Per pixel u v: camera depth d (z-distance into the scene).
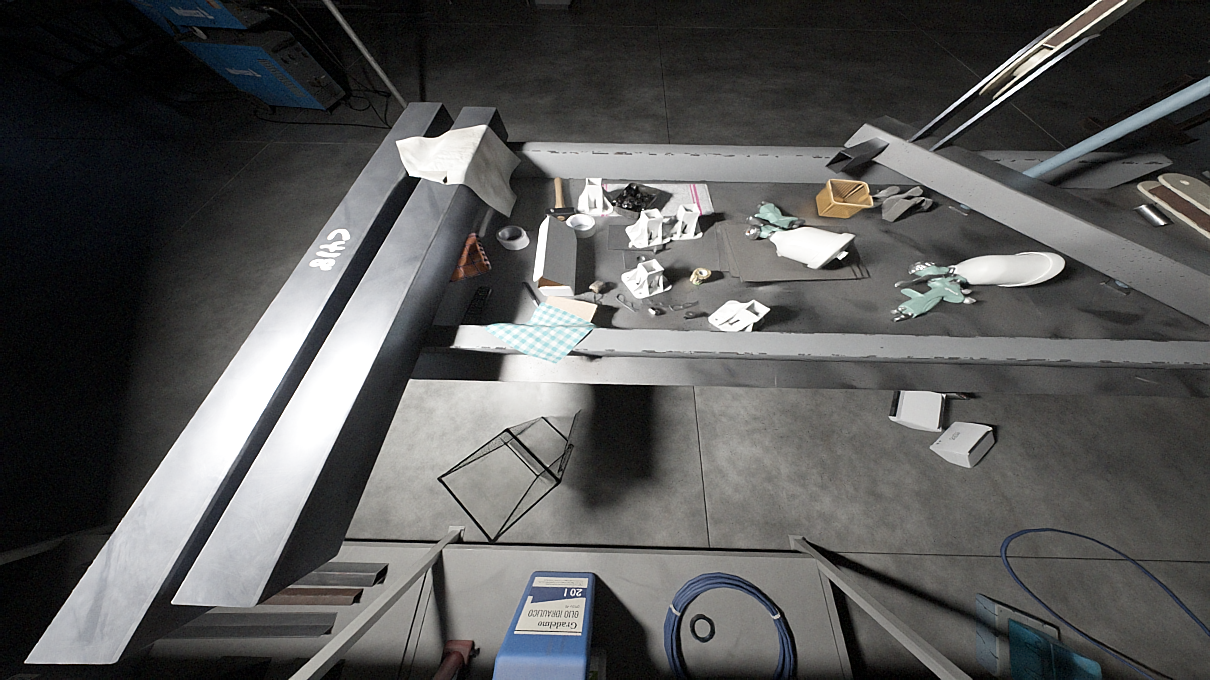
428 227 0.562
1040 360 0.537
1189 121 2.469
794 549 1.140
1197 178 0.975
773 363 0.649
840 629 0.943
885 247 0.818
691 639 0.927
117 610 0.298
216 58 2.209
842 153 0.778
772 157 0.844
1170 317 0.712
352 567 0.985
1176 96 0.550
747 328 0.658
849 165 0.779
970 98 0.644
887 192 0.860
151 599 0.303
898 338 0.556
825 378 0.633
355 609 0.957
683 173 0.917
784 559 1.026
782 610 0.962
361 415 0.414
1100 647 0.986
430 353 0.656
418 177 0.699
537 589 0.907
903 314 0.691
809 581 0.998
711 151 0.845
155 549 0.322
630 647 0.918
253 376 0.417
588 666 0.714
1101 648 0.984
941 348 0.546
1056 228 0.643
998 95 0.594
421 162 0.679
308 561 0.352
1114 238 0.592
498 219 0.864
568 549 1.051
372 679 0.882
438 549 1.028
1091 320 0.707
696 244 0.820
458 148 0.686
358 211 0.583
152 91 2.691
